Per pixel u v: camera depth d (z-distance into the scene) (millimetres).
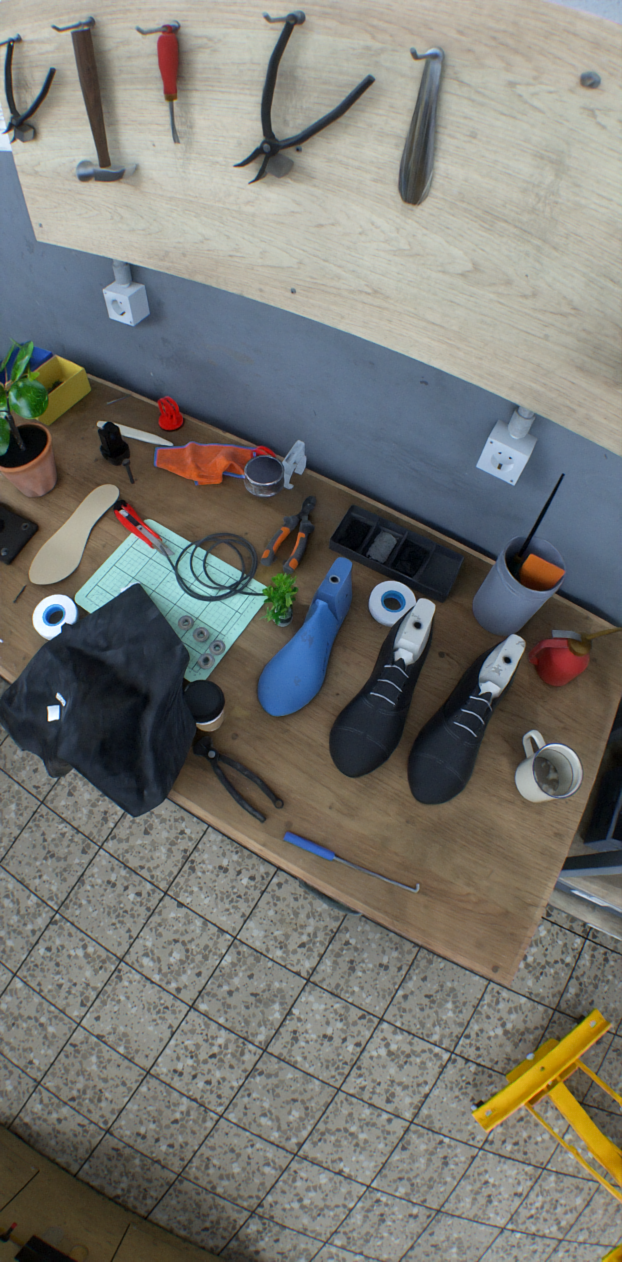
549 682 922
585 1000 1395
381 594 977
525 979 1434
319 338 886
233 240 734
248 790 829
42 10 480
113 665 905
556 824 818
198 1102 1237
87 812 1621
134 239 815
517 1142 1182
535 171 465
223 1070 1289
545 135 427
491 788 844
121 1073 1260
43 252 1018
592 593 1017
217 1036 1337
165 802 1654
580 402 667
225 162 626
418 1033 1359
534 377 677
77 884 1515
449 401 855
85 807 1628
